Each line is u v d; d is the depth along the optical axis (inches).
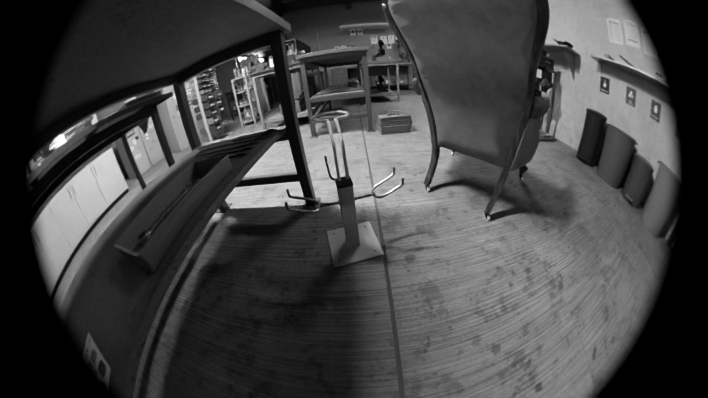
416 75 29.54
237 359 13.07
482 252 24.34
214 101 97.94
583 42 23.91
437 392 9.41
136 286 5.11
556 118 59.72
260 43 23.33
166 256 7.82
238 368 11.98
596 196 24.20
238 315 18.82
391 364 13.60
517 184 37.14
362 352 15.29
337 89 91.26
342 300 21.61
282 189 46.69
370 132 78.50
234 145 26.71
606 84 20.55
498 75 18.35
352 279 24.37
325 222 35.15
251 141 26.89
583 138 38.05
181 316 16.10
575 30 24.88
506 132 23.39
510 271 19.93
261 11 14.27
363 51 62.89
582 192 27.69
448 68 23.75
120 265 5.87
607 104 23.53
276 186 48.27
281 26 20.68
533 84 15.02
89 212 26.67
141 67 10.57
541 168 41.43
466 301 18.45
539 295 14.66
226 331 16.26
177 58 15.71
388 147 62.89
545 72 49.58
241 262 27.29
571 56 34.19
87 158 12.93
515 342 11.03
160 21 5.86
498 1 10.77
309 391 10.94
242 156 21.53
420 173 46.75
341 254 28.19
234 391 8.90
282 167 58.00
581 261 14.50
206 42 15.94
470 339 13.92
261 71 82.44
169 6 4.99
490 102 22.43
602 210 19.55
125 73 8.56
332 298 21.95
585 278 11.65
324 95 71.89
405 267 25.05
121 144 64.54
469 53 19.29
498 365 9.56
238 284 23.42
